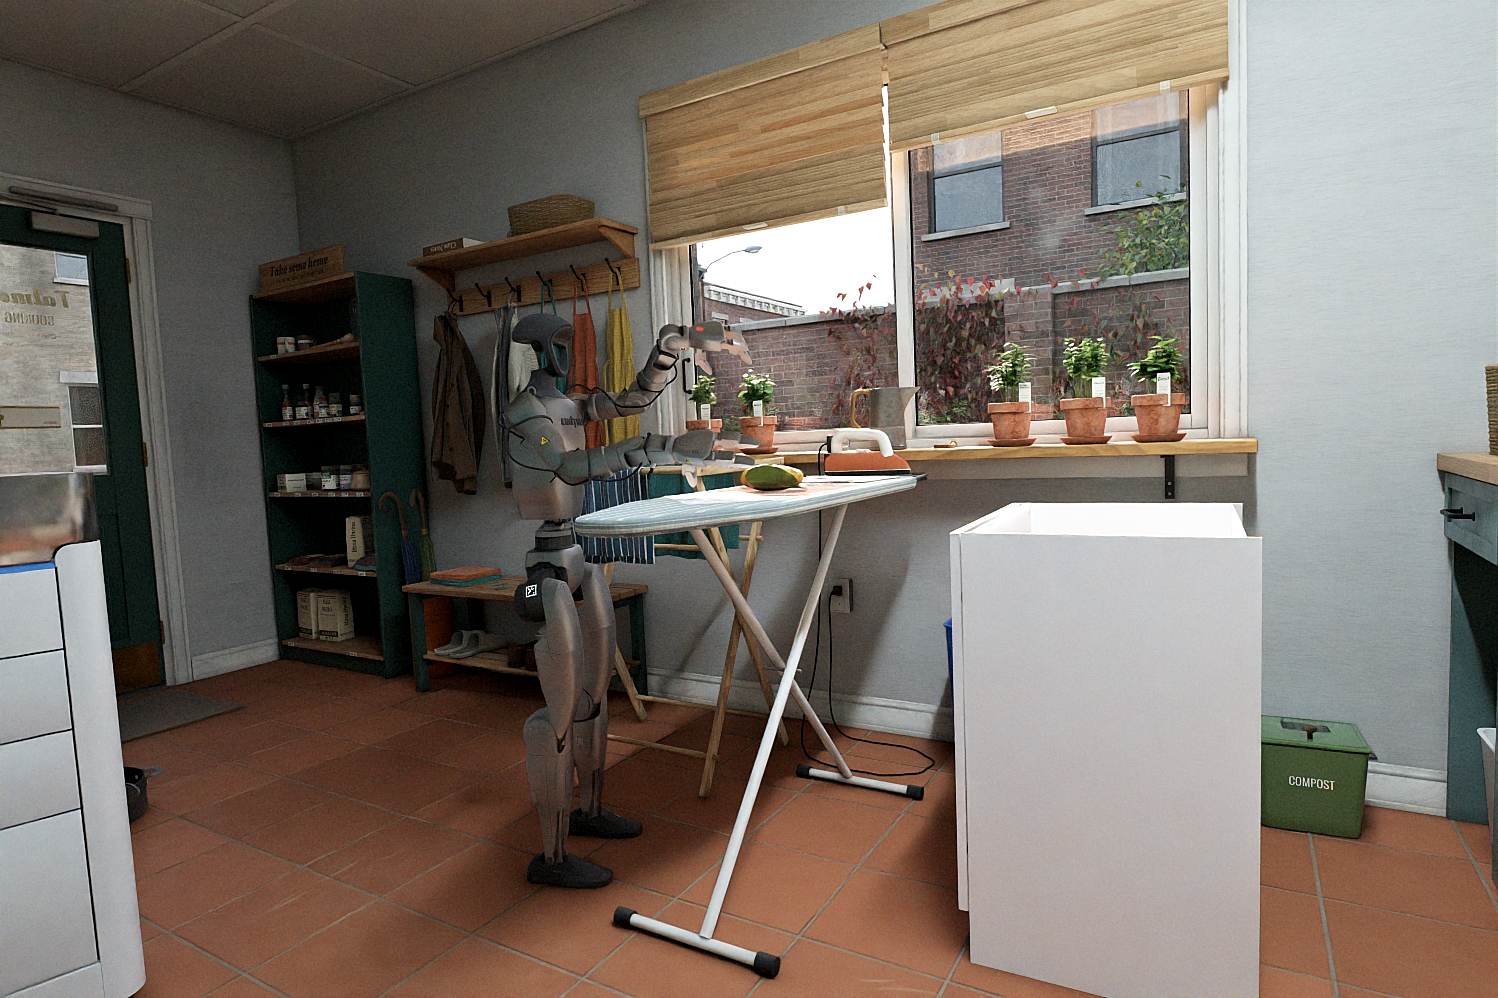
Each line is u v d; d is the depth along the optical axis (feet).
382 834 7.231
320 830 7.357
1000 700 4.928
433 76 11.731
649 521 4.607
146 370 11.984
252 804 7.968
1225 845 4.419
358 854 6.887
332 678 12.346
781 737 8.804
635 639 10.690
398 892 6.266
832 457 8.030
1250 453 7.232
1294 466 7.075
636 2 9.964
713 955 5.341
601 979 5.148
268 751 9.390
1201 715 4.422
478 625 12.298
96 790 4.868
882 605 9.127
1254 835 4.350
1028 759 4.878
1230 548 4.292
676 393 10.410
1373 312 6.708
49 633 4.701
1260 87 6.966
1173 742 4.499
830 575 9.421
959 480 8.571
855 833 6.888
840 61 8.663
